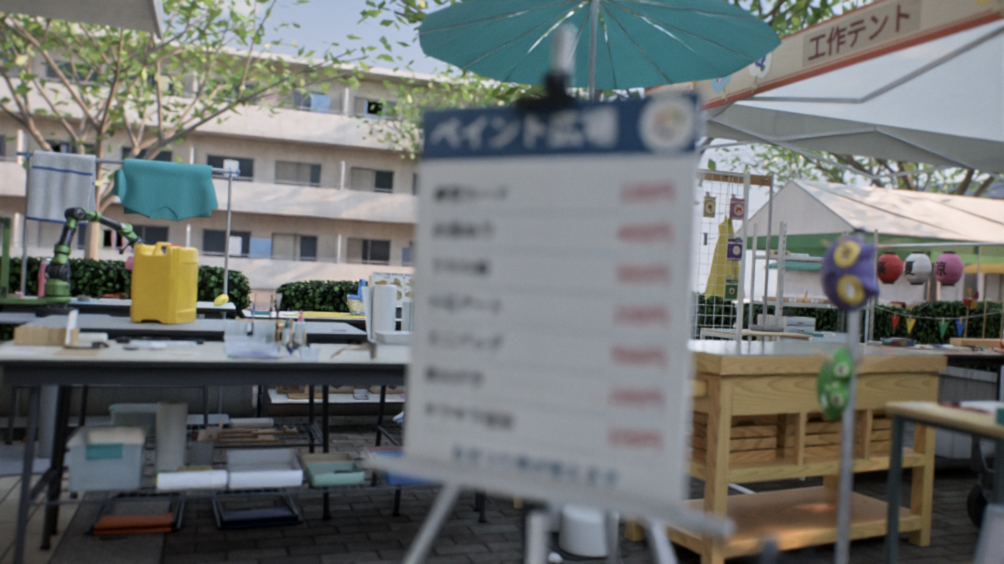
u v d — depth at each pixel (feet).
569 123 3.591
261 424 11.407
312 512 10.889
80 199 15.604
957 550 10.634
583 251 3.549
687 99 3.342
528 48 11.626
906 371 10.387
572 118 3.584
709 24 10.276
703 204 13.057
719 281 14.425
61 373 7.588
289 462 9.676
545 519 3.725
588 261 3.537
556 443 3.595
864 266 5.849
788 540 9.601
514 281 3.707
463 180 3.845
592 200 3.533
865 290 5.819
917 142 16.256
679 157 3.354
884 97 14.944
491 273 3.765
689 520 3.251
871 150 15.867
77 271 16.358
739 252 13.206
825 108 15.196
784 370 9.406
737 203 13.190
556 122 3.621
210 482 8.342
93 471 8.133
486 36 11.056
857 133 15.740
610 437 3.476
